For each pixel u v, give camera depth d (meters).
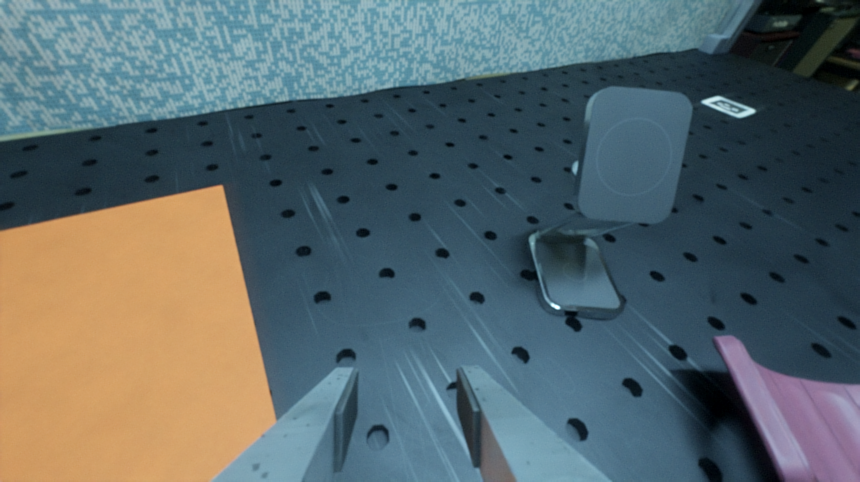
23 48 0.313
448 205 0.327
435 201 0.330
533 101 0.530
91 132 0.365
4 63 0.315
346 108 0.458
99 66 0.344
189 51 0.372
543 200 0.346
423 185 0.347
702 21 0.808
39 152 0.333
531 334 0.234
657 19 0.721
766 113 0.578
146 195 0.302
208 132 0.385
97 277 0.237
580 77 0.631
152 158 0.341
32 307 0.217
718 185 0.401
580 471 0.066
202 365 0.200
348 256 0.270
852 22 2.137
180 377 0.194
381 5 0.439
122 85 0.362
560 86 0.588
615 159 0.204
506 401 0.096
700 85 0.656
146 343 0.207
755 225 0.346
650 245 0.310
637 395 0.216
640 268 0.288
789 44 1.838
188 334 0.213
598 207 0.209
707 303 0.267
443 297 0.250
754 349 0.240
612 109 0.199
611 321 0.247
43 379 0.188
